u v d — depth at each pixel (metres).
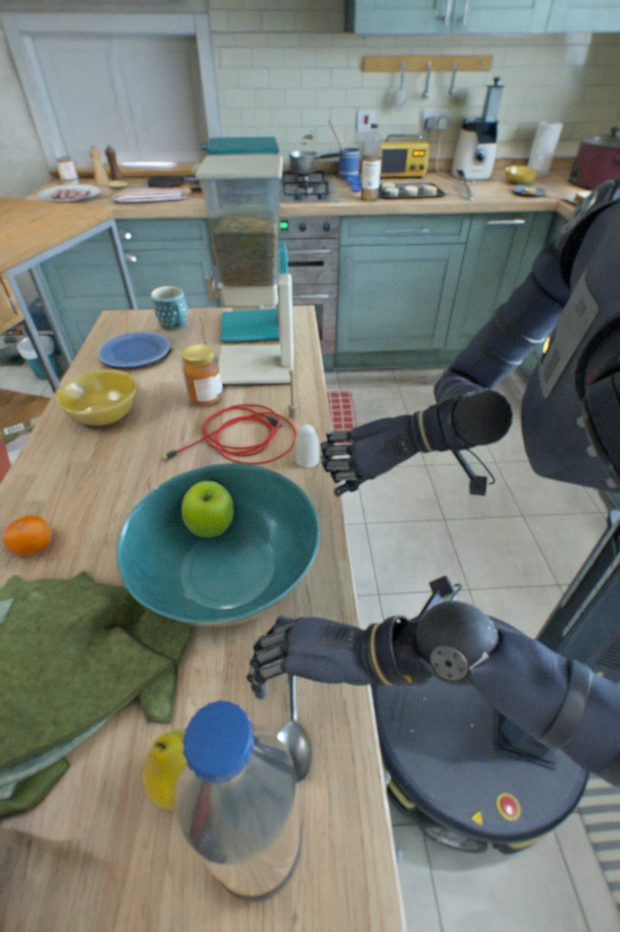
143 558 0.663
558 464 0.516
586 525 1.947
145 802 0.499
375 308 2.519
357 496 2.065
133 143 2.526
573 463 0.502
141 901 0.444
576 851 1.185
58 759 0.523
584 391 0.438
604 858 1.172
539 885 1.138
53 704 0.530
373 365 2.819
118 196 2.142
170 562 0.695
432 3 1.937
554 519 1.970
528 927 1.087
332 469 0.693
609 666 0.794
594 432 0.349
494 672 0.393
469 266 2.392
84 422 0.922
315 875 0.457
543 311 0.726
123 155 2.559
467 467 0.652
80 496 0.821
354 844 0.474
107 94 2.387
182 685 0.587
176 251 2.257
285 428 0.959
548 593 1.714
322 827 0.484
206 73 2.269
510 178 2.375
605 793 1.269
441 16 1.958
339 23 2.185
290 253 2.218
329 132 2.458
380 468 0.660
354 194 2.270
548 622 0.960
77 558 0.726
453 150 2.547
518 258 2.381
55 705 0.530
